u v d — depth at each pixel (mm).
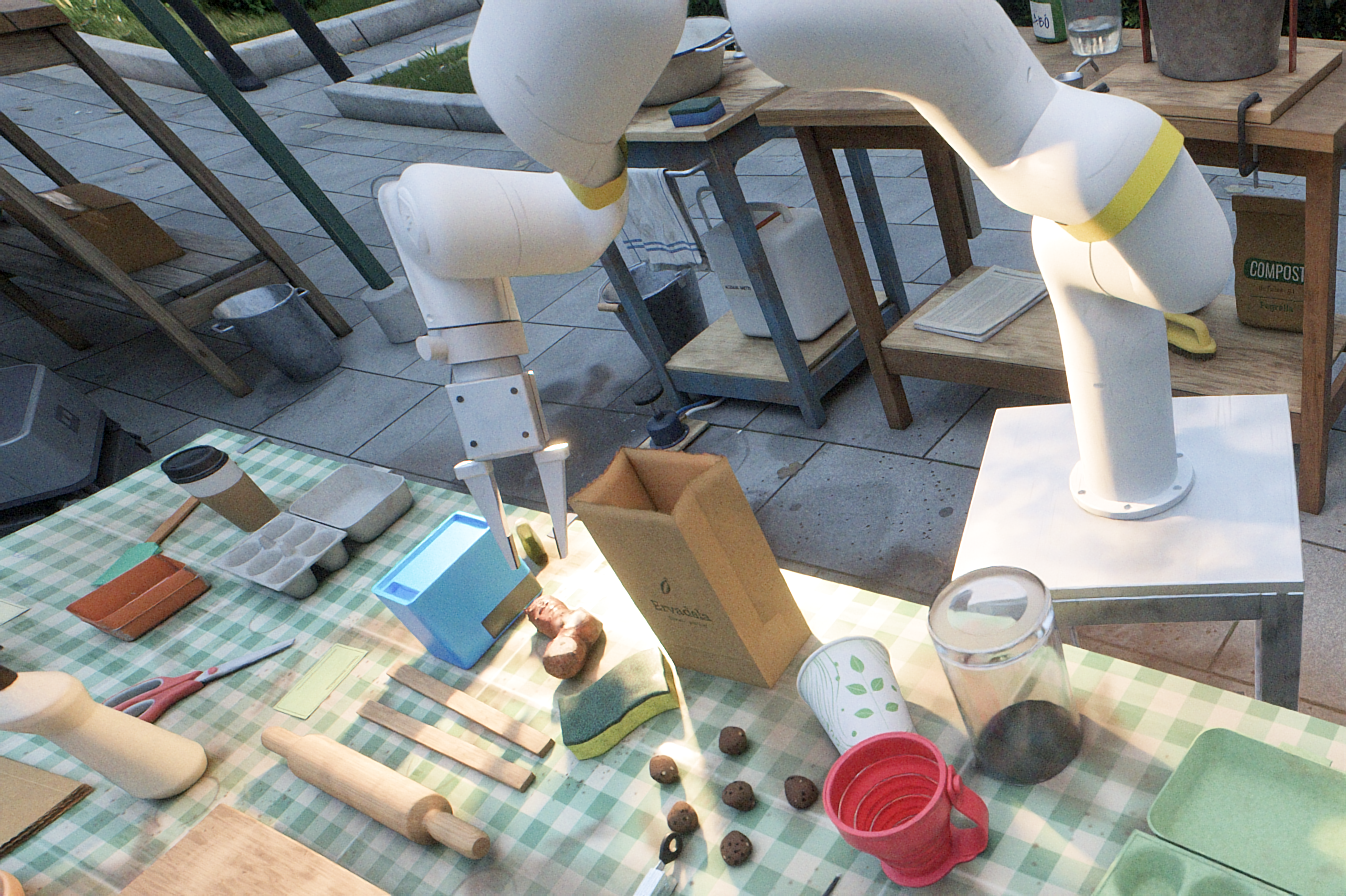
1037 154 569
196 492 960
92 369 2969
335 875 716
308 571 948
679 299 2345
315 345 2766
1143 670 780
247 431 2658
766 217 2037
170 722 865
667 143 1663
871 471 2128
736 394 2258
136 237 2682
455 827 706
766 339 2265
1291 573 864
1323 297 1511
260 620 946
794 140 3551
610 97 496
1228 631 1775
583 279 2996
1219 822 697
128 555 1031
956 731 761
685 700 805
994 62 515
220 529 1058
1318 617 1780
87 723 737
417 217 569
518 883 716
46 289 3363
